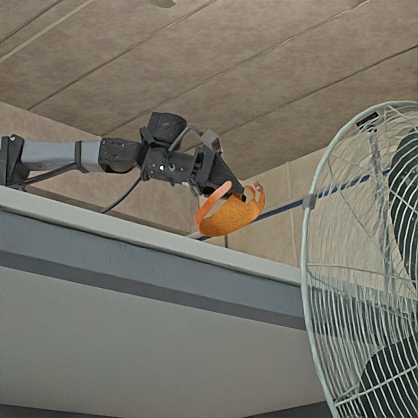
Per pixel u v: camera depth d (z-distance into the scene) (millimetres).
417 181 1513
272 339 1722
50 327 1573
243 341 1725
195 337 1679
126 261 1180
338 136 1425
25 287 1354
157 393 2179
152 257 1214
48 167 1976
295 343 1762
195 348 1761
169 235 1232
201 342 1718
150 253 1213
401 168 1507
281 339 1725
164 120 1919
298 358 1889
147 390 2139
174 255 1243
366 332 1497
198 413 2479
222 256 1293
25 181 1917
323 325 1327
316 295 1431
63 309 1471
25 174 2011
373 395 1270
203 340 1704
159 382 2055
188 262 1257
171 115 1920
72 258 1121
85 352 1755
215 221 1891
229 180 1864
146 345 1721
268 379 2080
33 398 2187
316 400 2379
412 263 1455
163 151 1901
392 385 1299
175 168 1882
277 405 2419
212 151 1864
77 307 1464
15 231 1073
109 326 1581
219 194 1765
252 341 1729
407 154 1526
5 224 1066
